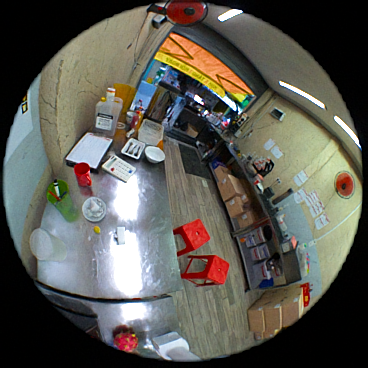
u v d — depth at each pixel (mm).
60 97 196
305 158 1443
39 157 260
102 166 540
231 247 1729
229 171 2728
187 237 976
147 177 696
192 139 3573
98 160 536
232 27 532
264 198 1708
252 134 2687
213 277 815
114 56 511
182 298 881
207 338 493
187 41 1340
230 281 1276
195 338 481
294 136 1655
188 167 2463
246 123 2695
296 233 1371
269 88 1926
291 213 1580
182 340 150
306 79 530
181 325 609
